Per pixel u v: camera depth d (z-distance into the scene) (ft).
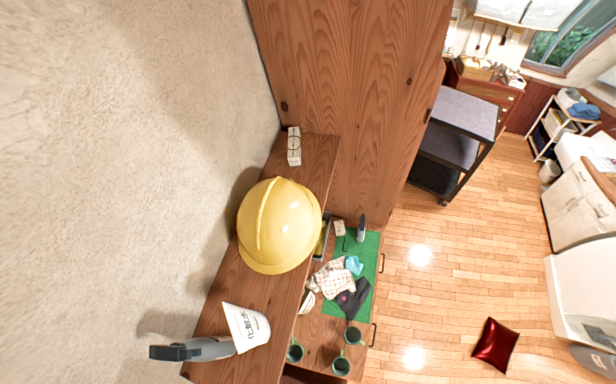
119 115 0.902
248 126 2.115
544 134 7.626
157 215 1.232
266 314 1.666
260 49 2.061
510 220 6.730
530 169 7.745
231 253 1.997
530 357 4.267
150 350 0.942
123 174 0.981
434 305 5.734
